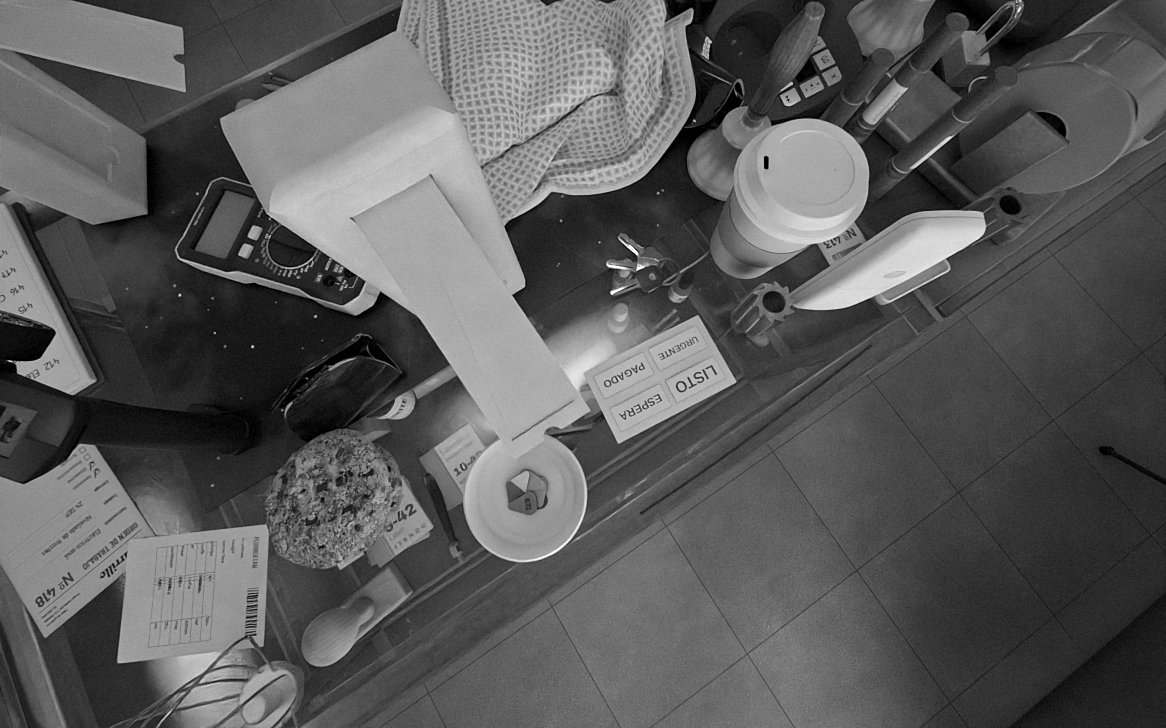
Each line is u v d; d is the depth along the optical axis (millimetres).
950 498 1264
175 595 342
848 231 407
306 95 175
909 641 1187
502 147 395
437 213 204
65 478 360
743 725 1145
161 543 349
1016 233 389
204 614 339
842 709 1153
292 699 305
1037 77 320
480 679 1165
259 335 384
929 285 398
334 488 309
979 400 1323
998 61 448
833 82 391
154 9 1611
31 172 327
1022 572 1224
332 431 340
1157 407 1321
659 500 357
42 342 257
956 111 308
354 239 206
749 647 1183
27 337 248
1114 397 1326
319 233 190
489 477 354
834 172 281
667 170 419
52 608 339
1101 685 1109
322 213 181
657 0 379
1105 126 308
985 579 1220
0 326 237
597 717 1147
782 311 334
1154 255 1423
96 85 1543
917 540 1240
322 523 300
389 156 176
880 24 429
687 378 377
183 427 313
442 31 419
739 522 1249
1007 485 1272
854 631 1192
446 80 398
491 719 1146
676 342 383
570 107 407
